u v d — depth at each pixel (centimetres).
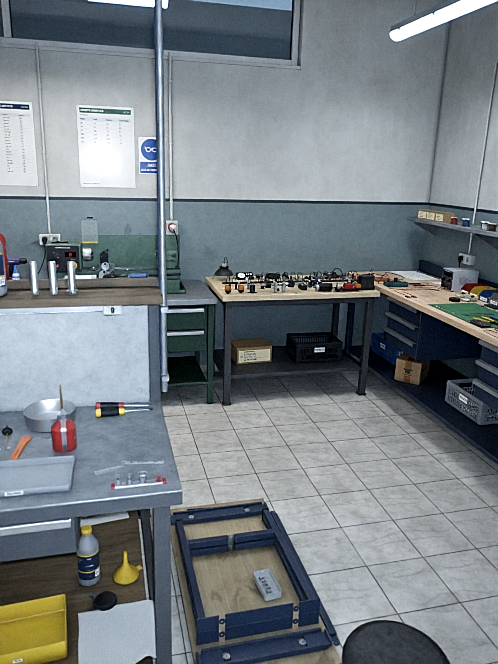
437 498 318.9
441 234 491.1
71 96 413.0
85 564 211.5
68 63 406.5
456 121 463.7
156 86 184.4
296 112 456.5
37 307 181.6
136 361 211.4
